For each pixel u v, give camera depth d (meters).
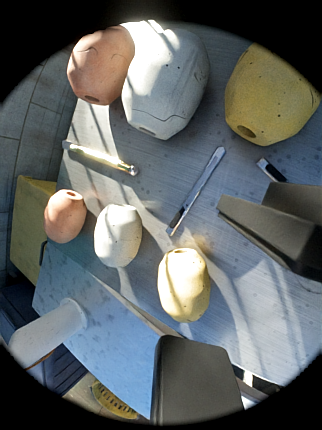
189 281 0.189
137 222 0.234
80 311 0.505
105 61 0.188
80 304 0.512
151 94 0.158
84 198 0.311
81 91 0.209
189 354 0.064
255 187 0.206
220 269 0.233
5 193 0.857
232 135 0.209
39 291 0.601
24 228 0.829
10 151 0.792
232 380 0.057
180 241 0.250
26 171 0.916
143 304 0.288
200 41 0.155
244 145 0.205
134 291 0.292
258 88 0.123
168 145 0.241
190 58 0.149
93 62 0.185
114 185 0.283
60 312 0.472
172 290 0.193
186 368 0.058
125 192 0.276
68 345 0.577
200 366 0.060
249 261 0.218
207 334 0.250
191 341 0.071
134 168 0.253
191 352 0.065
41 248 0.720
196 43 0.148
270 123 0.135
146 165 0.257
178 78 0.153
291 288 0.201
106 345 0.495
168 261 0.203
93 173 0.297
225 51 0.196
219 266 0.233
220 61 0.200
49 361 0.694
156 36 0.146
